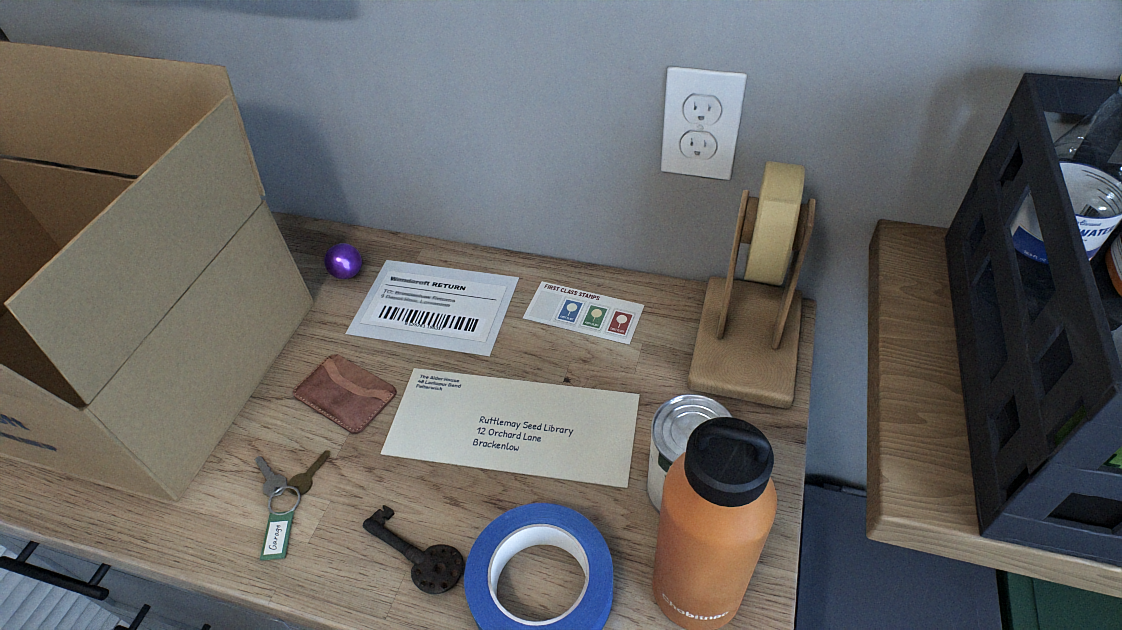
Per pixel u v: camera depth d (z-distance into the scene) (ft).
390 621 1.887
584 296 2.627
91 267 1.657
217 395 2.244
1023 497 1.393
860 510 3.192
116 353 1.826
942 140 1.982
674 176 2.335
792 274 2.067
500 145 2.446
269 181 2.939
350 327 2.588
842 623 2.865
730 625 1.834
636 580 1.924
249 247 2.266
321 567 1.996
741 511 1.373
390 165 2.669
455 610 1.897
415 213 2.831
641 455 2.177
